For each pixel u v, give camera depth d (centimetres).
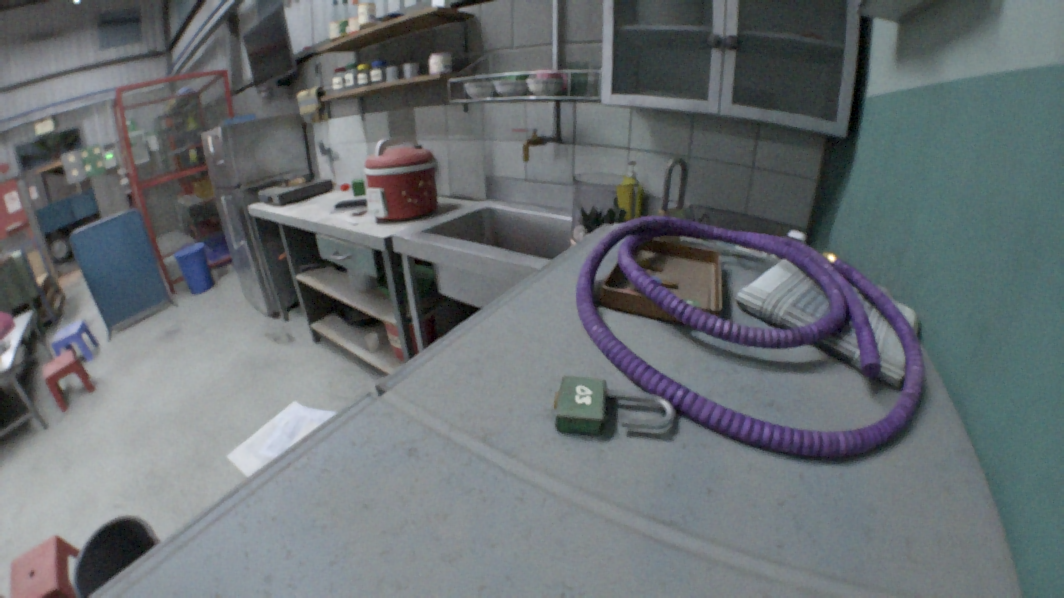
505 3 113.6
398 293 130.8
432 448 20.2
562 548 15.0
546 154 132.6
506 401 23.8
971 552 9.6
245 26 223.8
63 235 370.9
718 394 23.7
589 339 29.9
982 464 14.5
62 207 356.3
